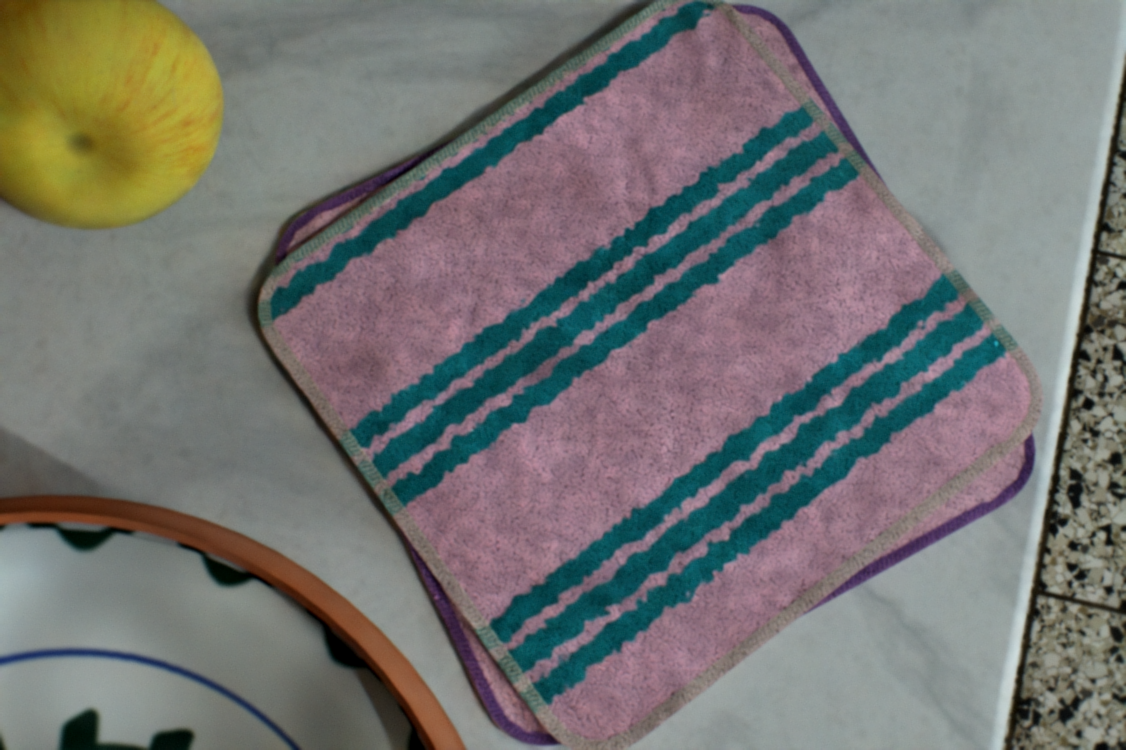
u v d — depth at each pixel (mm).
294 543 568
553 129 602
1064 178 600
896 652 556
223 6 621
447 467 570
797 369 577
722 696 553
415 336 582
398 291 587
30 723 527
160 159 551
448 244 591
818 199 594
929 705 552
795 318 582
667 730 550
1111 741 1466
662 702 549
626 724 547
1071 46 613
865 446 570
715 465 569
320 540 568
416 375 579
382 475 570
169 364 585
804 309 583
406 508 567
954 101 608
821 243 590
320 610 483
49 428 579
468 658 555
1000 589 561
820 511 565
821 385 576
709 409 574
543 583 559
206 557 497
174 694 519
